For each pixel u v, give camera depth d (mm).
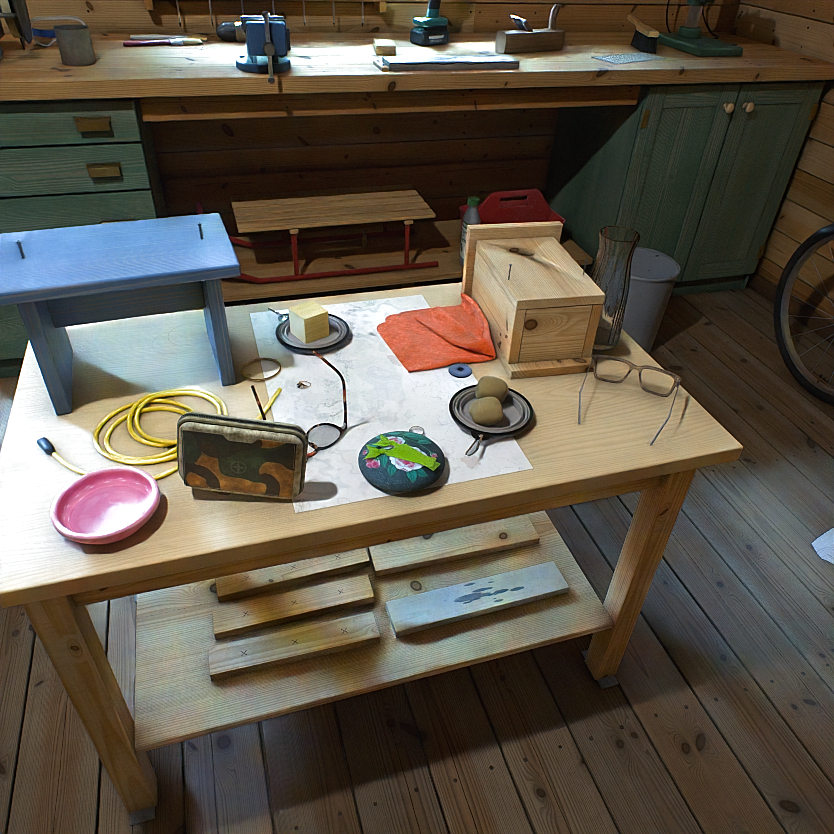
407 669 1217
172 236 1025
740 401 2262
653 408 1091
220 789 1231
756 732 1362
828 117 2461
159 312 1056
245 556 844
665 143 2361
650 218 2531
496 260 1178
